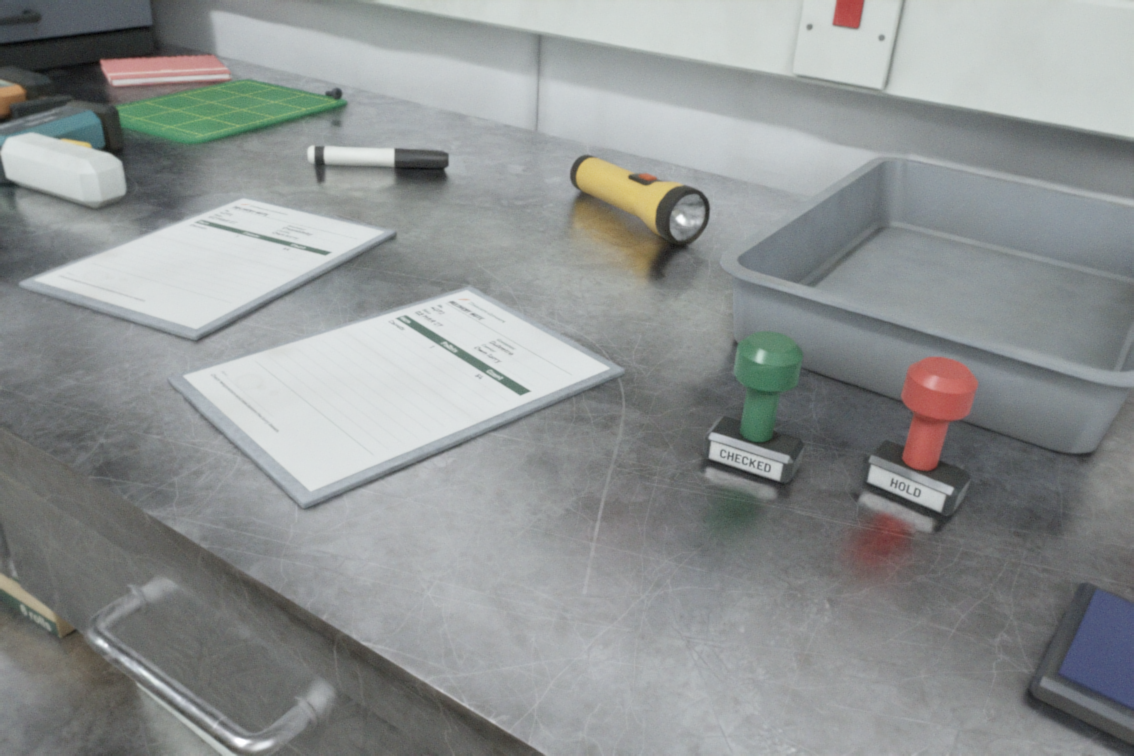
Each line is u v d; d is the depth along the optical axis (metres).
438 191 0.900
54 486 0.511
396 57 1.218
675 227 0.818
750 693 0.384
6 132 0.842
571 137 1.116
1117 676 0.385
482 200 0.885
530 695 0.377
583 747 0.357
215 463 0.500
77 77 1.204
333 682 0.422
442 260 0.755
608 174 0.866
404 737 0.449
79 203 0.816
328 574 0.431
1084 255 0.801
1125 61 0.743
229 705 0.546
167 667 0.575
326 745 0.497
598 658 0.396
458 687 0.378
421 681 0.382
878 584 0.446
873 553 0.466
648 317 0.685
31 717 1.202
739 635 0.412
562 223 0.843
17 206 0.805
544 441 0.536
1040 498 0.515
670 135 1.043
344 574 0.432
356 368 0.588
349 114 1.122
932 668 0.402
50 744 1.169
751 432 0.511
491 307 0.675
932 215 0.859
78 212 0.801
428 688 0.381
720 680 0.389
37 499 0.589
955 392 0.466
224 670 0.532
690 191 0.790
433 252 0.768
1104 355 0.664
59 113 0.904
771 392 0.490
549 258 0.771
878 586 0.445
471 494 0.490
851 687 0.390
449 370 0.592
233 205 0.824
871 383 0.601
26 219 0.781
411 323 0.646
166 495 0.475
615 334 0.658
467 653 0.394
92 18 1.249
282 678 0.496
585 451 0.530
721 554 0.459
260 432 0.520
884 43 0.829
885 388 0.597
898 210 0.873
